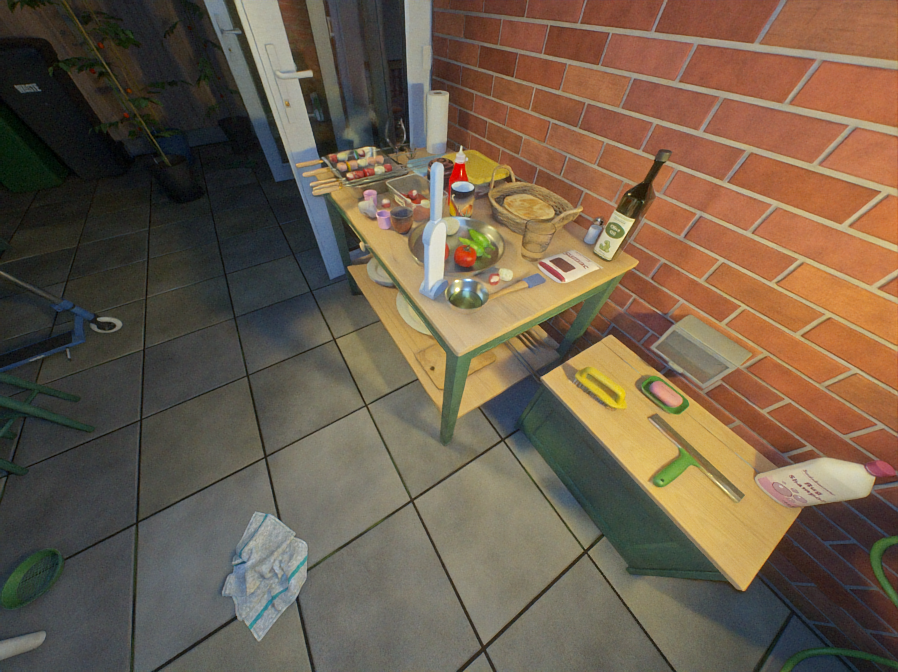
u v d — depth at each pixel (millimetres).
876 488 663
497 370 1201
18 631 871
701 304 817
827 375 657
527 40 945
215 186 2753
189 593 931
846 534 742
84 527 1040
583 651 859
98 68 2707
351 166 1143
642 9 682
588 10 773
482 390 1142
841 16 478
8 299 1769
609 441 813
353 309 1745
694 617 908
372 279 1512
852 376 626
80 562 977
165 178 2369
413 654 853
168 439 1241
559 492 1129
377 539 1028
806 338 664
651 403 888
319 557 993
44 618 890
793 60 535
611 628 891
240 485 1132
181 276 1920
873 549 657
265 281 1897
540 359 1238
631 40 721
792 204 604
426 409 1343
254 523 1050
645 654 856
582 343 1258
